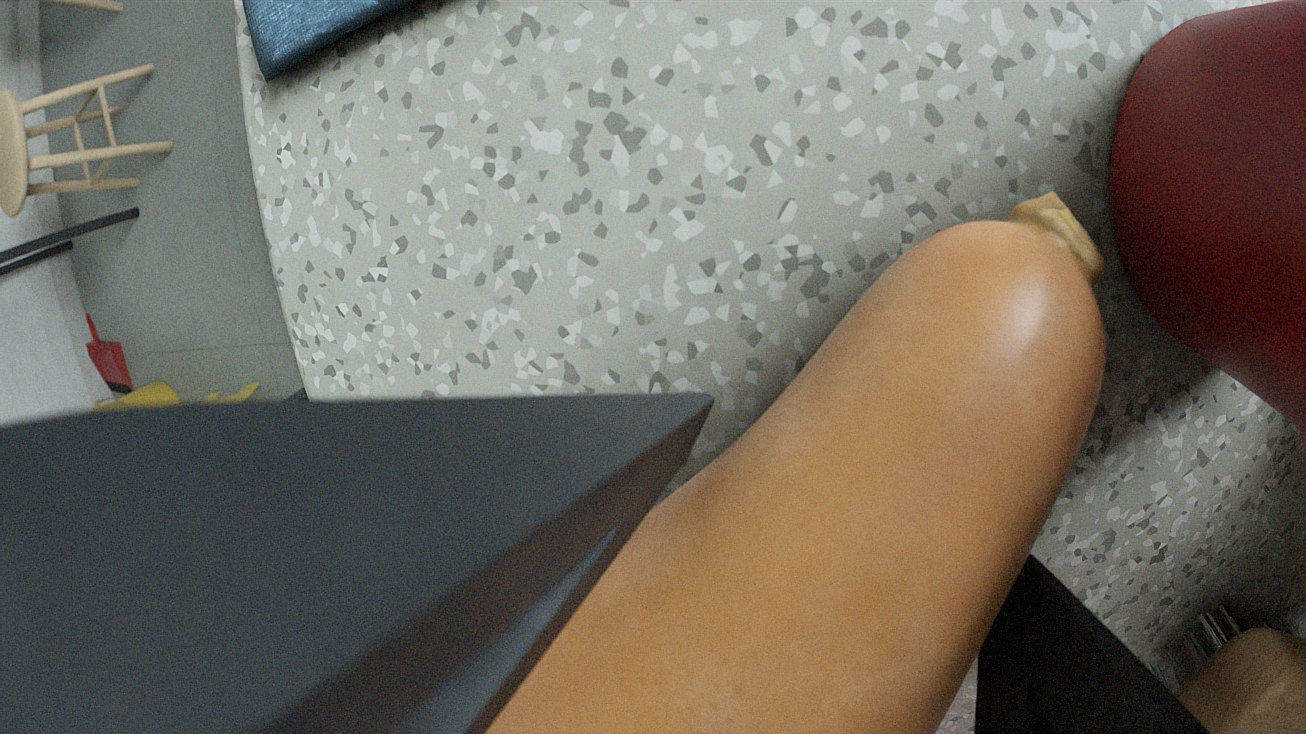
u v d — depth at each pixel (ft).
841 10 0.207
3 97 1.864
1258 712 0.201
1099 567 0.299
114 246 4.030
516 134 0.254
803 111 0.230
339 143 0.269
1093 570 0.301
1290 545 0.264
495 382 0.315
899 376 0.178
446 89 0.249
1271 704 0.196
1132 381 0.248
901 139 0.227
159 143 3.305
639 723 0.172
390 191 0.276
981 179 0.227
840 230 0.249
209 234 3.746
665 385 0.297
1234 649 0.241
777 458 0.199
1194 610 0.301
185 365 4.442
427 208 0.277
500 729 0.197
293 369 4.140
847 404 0.189
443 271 0.291
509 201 0.269
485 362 0.311
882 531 0.168
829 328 0.270
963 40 0.202
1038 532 0.176
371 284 0.302
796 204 0.248
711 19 0.219
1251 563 0.276
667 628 0.187
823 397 0.198
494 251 0.282
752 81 0.228
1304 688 0.189
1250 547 0.272
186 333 4.261
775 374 0.284
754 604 0.177
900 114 0.222
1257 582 0.282
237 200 3.566
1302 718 0.197
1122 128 0.191
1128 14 0.176
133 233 3.909
